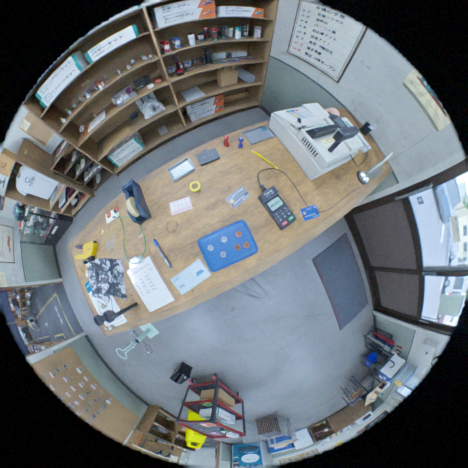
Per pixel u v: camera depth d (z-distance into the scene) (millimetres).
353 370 1177
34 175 507
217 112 1592
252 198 591
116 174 1532
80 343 1015
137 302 537
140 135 1515
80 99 478
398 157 517
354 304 1370
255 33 514
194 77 1127
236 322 1382
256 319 1385
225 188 596
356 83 433
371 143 647
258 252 565
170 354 1313
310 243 1481
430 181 308
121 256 562
